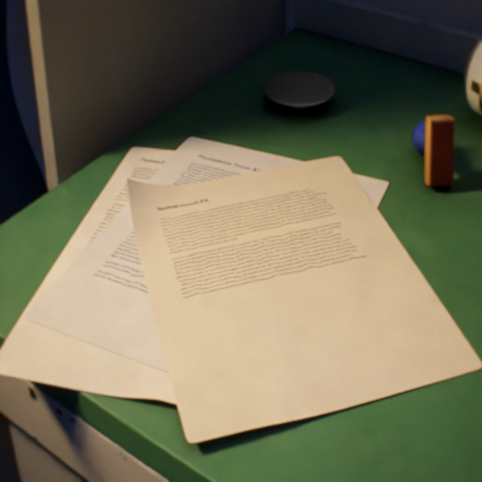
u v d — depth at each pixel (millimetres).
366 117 833
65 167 791
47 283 624
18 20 1125
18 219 699
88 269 636
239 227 675
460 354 547
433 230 667
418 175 738
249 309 590
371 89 886
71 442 564
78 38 766
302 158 768
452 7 926
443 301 594
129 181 707
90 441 546
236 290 608
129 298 605
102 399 524
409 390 523
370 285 610
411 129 810
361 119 829
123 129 853
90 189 735
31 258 652
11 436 708
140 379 537
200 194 718
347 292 604
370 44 978
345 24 990
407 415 506
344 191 716
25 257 653
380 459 478
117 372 543
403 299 596
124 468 530
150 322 583
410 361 543
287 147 786
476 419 500
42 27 723
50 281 626
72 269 636
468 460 474
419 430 495
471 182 726
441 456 478
